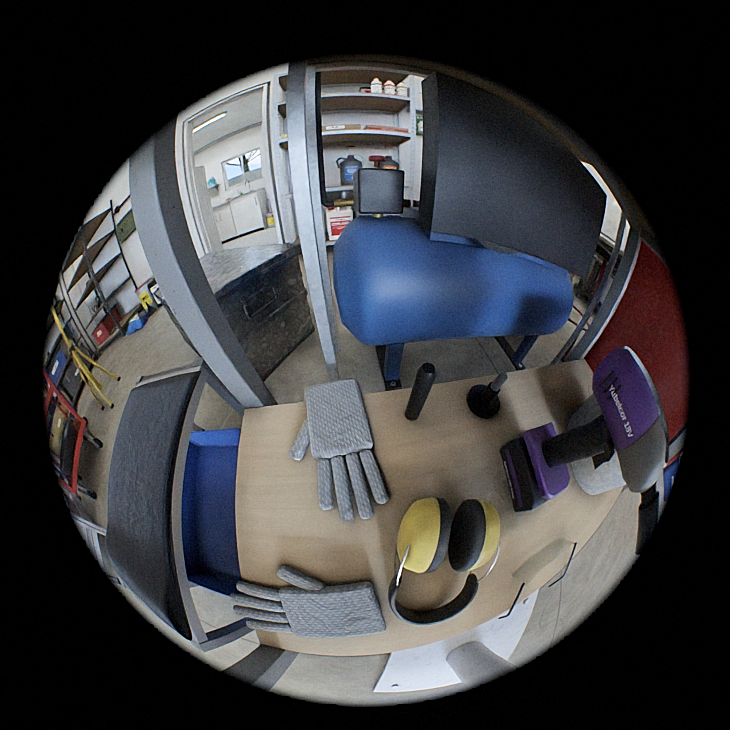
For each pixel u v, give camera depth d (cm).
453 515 22.7
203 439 43.9
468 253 31.6
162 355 75.3
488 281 33.5
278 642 8.0
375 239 30.1
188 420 22.5
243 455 28.2
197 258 15.0
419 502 19.7
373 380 62.2
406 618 11.5
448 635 9.4
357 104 41.4
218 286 36.5
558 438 17.0
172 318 62.8
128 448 15.7
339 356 68.5
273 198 112.4
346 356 68.5
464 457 27.9
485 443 29.0
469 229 23.3
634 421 5.0
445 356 68.1
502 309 37.7
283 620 11.0
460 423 31.5
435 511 17.5
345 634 10.3
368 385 61.1
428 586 16.3
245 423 31.9
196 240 115.2
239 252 56.1
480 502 18.5
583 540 12.3
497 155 11.3
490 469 26.2
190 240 12.8
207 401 57.5
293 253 49.1
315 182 27.2
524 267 33.0
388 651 8.5
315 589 15.3
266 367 61.8
